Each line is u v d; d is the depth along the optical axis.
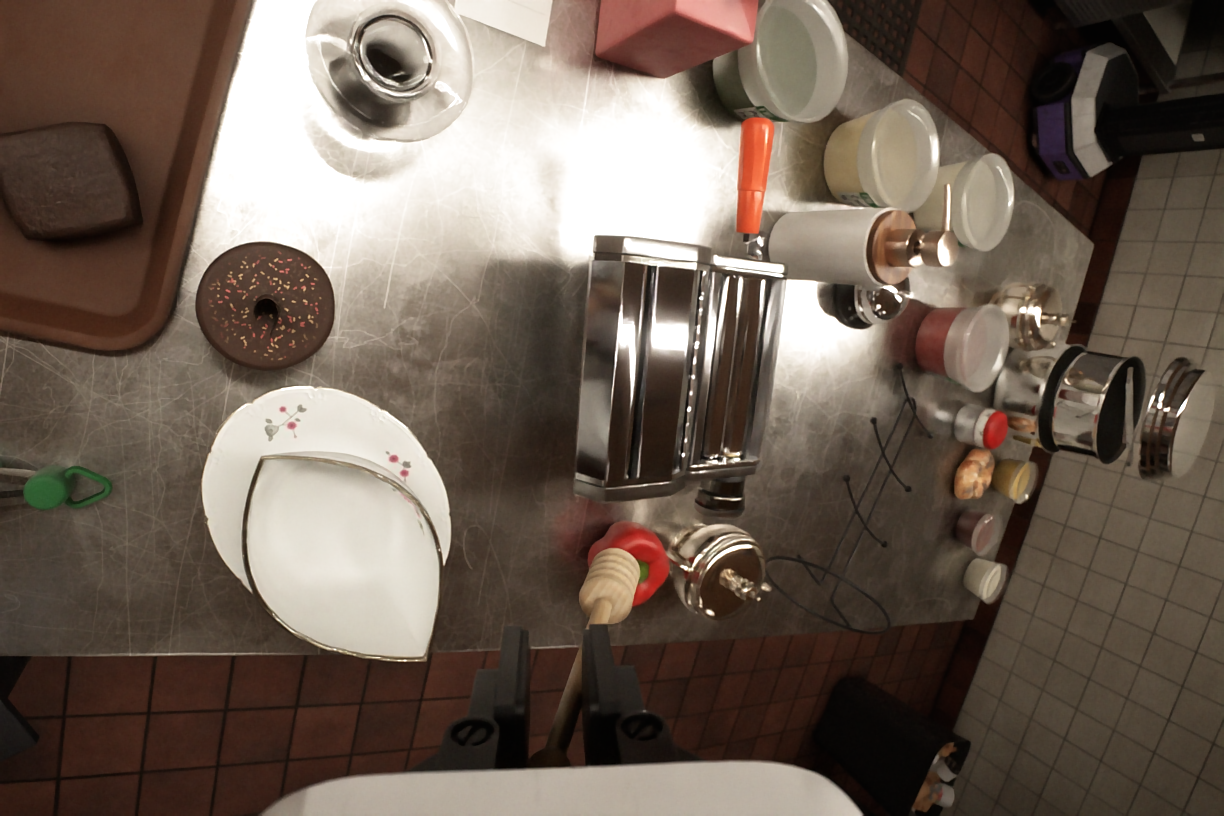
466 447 0.549
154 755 1.295
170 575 0.452
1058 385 0.884
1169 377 0.767
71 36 0.350
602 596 0.225
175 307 0.416
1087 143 2.207
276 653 0.505
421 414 0.522
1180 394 0.756
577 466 0.472
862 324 0.752
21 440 0.387
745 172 0.427
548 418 0.583
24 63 0.342
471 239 0.509
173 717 1.299
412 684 1.575
